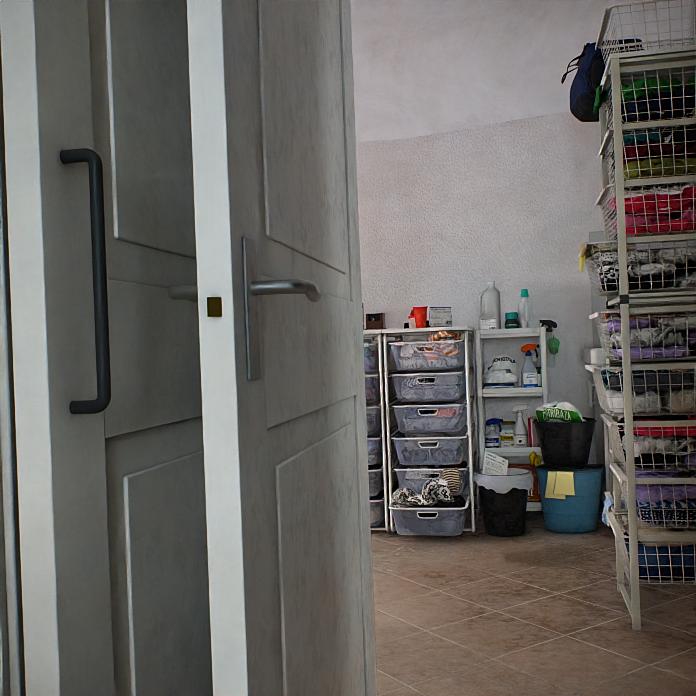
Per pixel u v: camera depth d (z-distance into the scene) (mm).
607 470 4105
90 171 841
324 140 1379
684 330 2812
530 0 4187
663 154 2725
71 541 842
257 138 983
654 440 2708
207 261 849
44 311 811
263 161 1004
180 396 1126
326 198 1377
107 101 965
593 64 3201
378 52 4534
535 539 3951
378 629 2774
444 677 2353
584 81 3236
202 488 1194
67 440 842
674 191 4525
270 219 1013
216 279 848
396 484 4553
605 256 2752
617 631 2669
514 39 4487
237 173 877
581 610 2890
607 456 4104
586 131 4617
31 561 816
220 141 846
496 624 2779
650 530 2766
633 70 2671
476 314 4750
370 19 4120
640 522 2917
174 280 1134
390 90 4747
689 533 2704
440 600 3063
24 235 814
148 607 1011
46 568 812
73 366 859
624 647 2529
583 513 4038
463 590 3177
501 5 4194
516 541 3925
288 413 1059
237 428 846
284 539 1022
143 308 1025
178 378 1121
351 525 1496
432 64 4620
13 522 834
